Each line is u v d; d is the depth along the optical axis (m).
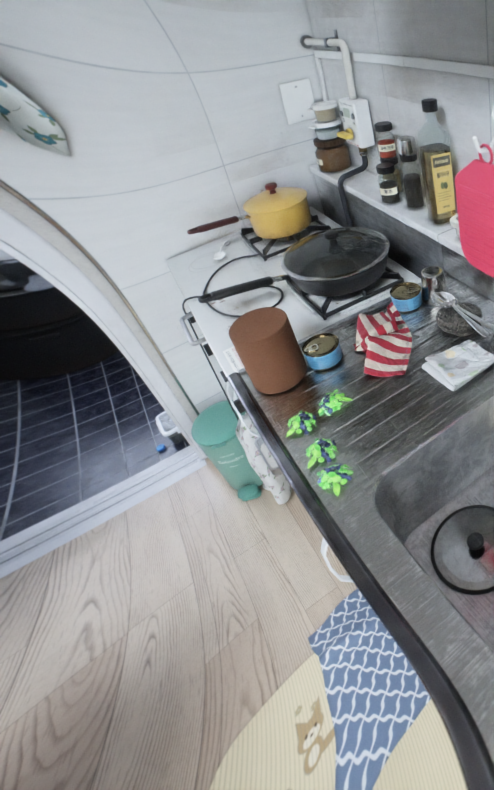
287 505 1.526
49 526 1.519
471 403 0.763
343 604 1.255
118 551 1.421
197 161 1.219
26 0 0.997
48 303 1.993
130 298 1.248
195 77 1.134
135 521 1.488
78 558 1.428
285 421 0.746
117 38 1.046
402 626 0.490
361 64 1.154
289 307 1.044
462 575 0.715
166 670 1.188
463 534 0.771
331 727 1.053
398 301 0.958
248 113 1.257
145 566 1.374
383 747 1.017
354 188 1.278
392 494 0.696
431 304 0.995
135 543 1.431
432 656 0.468
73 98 1.043
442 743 1.017
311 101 1.362
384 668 1.116
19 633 1.326
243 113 1.247
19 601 1.380
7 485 1.665
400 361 0.850
